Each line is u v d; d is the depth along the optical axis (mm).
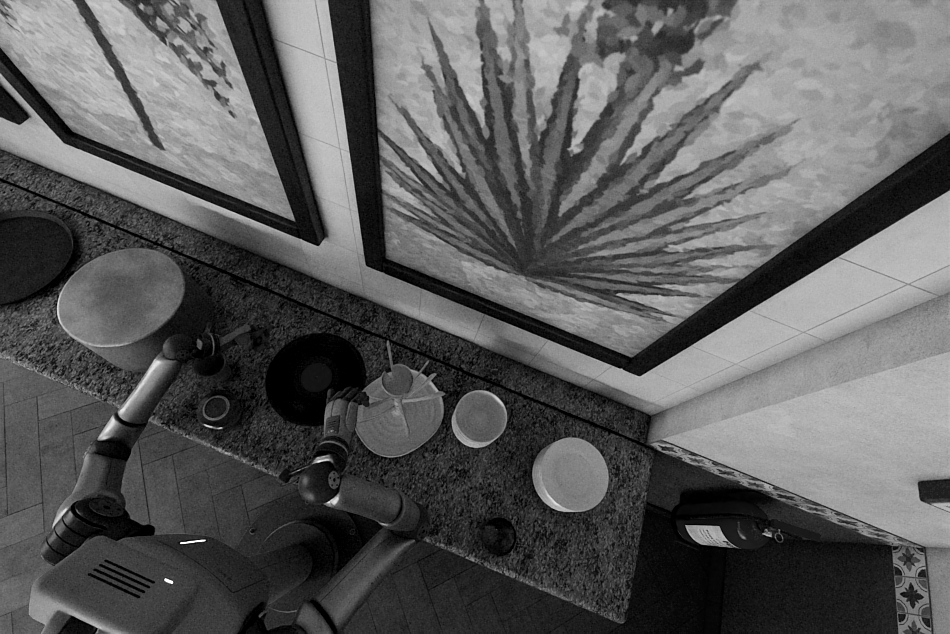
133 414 1109
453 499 1265
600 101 586
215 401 1215
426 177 841
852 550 1507
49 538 798
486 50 584
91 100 1038
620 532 1287
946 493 918
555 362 1387
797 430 986
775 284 722
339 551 1896
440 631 1858
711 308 835
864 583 1428
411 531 990
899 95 461
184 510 1921
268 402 1311
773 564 1790
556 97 605
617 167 665
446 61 619
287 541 1806
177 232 1517
